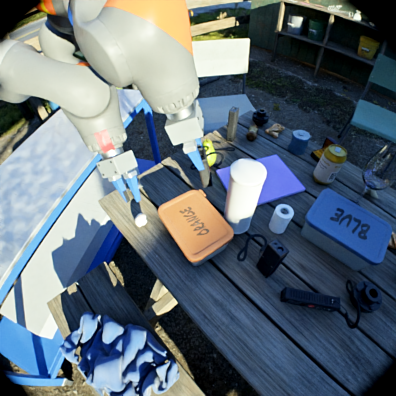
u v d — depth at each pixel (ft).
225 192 2.222
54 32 2.293
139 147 6.554
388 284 1.600
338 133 6.822
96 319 2.186
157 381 1.969
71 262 3.279
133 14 0.817
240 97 5.359
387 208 2.049
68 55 2.596
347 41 8.307
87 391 3.048
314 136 6.717
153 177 2.373
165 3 0.837
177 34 0.937
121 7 0.807
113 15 0.823
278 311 1.540
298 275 1.702
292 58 10.891
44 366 2.667
